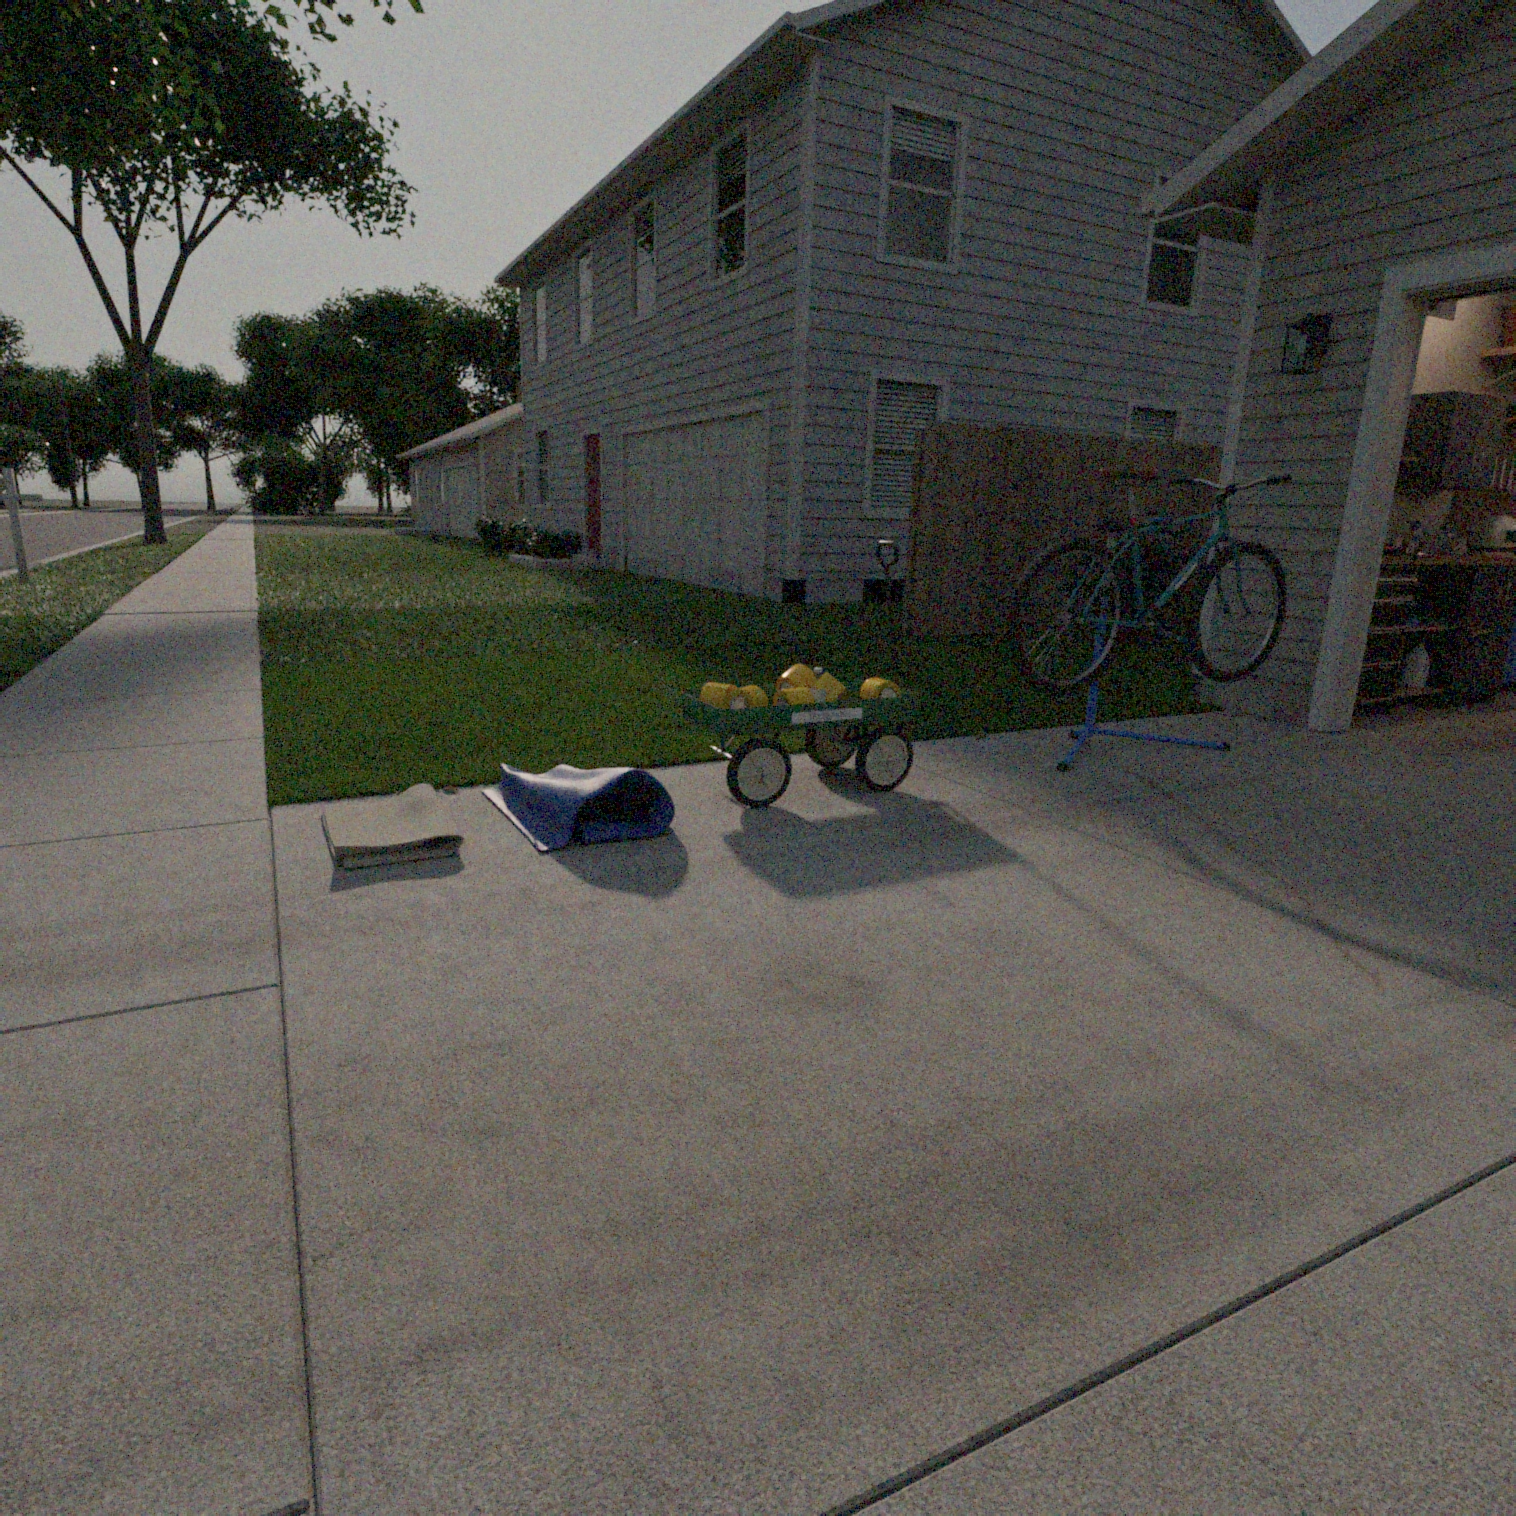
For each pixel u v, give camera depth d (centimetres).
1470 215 415.3
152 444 2087.1
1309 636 497.7
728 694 348.9
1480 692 581.6
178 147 1784.1
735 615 941.5
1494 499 634.5
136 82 741.0
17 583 1102.2
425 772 367.7
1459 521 621.9
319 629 760.9
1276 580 449.5
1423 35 412.9
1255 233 502.9
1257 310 507.2
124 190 1670.7
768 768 340.5
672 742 425.7
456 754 396.9
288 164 2010.6
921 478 781.9
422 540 2701.9
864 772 357.6
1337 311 469.4
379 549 2106.1
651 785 306.4
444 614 909.9
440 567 1544.9
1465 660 565.2
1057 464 840.8
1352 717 536.3
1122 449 871.6
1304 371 470.6
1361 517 465.9
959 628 834.3
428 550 2097.8
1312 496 489.7
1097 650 444.7
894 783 365.6
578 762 386.9
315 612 877.7
